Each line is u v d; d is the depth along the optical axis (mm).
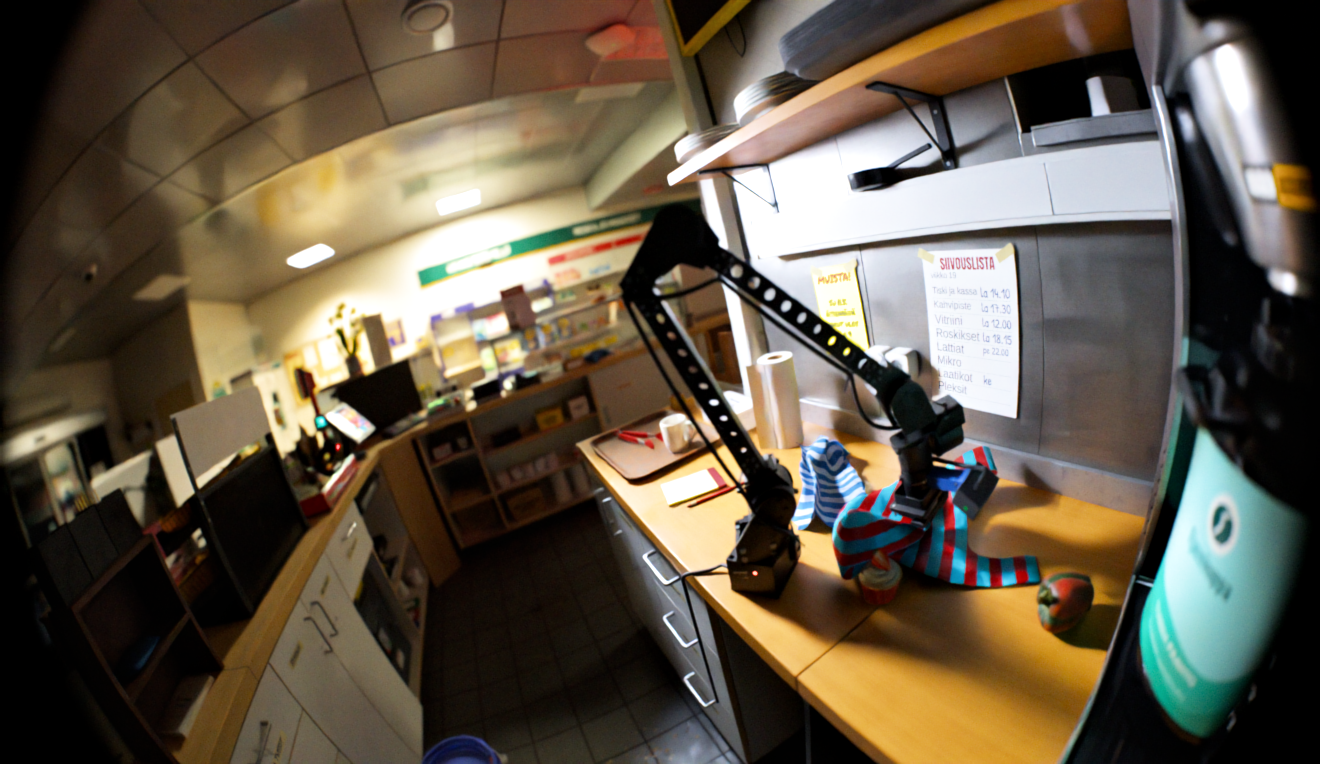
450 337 5927
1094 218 358
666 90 3643
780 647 513
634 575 1381
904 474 580
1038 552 443
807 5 739
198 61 519
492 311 6373
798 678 452
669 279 3508
